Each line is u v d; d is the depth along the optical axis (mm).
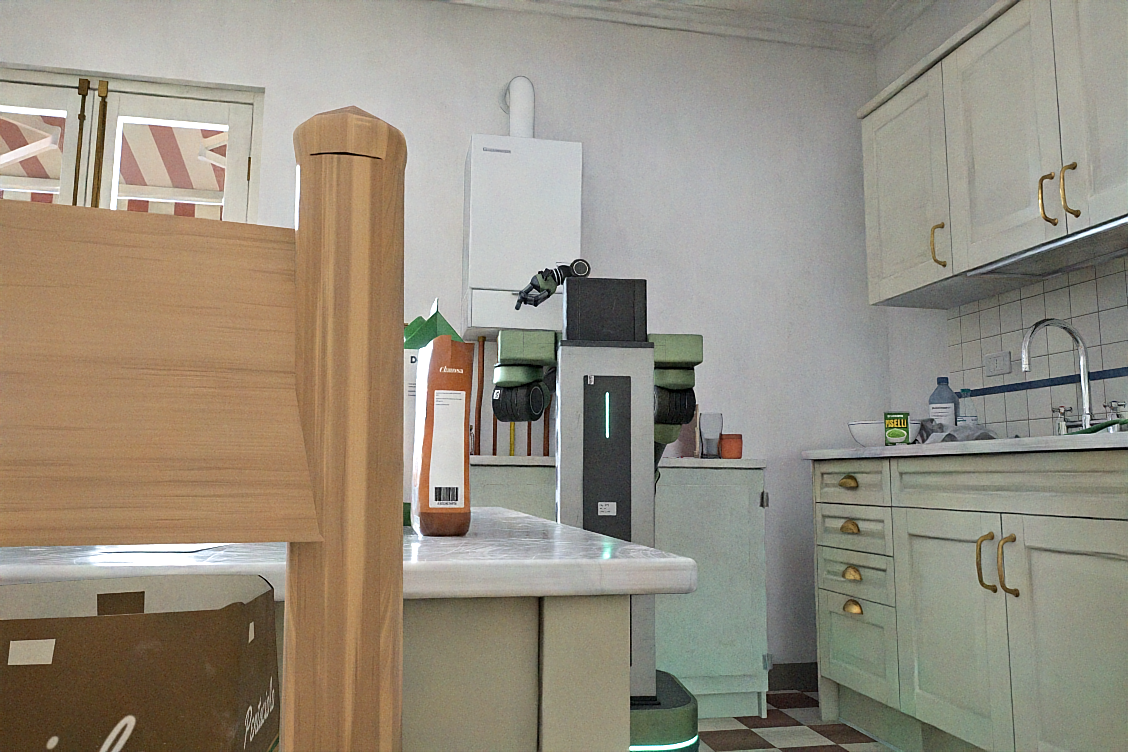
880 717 2585
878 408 3447
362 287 180
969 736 2101
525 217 2928
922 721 2385
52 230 172
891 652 2434
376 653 189
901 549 2404
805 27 3549
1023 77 2339
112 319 173
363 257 180
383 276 184
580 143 3007
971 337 2981
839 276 3488
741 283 3393
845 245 3512
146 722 311
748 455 3305
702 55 3489
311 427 182
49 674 310
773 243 3445
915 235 2798
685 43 3479
